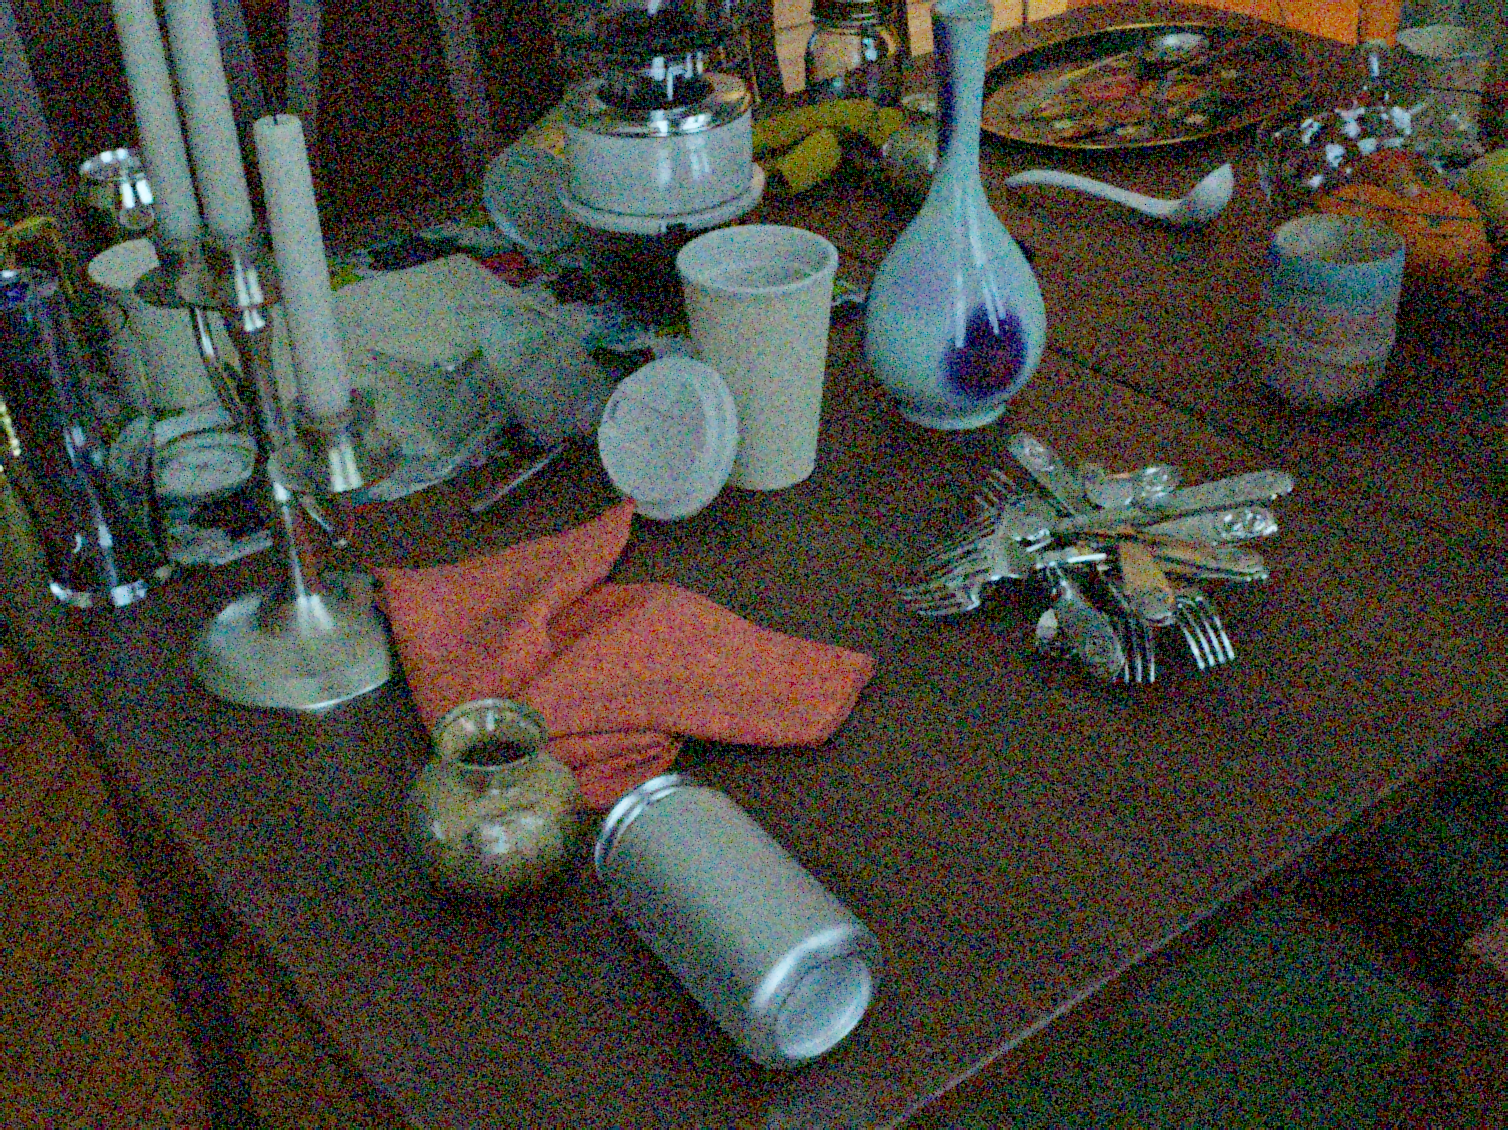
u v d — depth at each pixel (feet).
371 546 3.488
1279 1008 3.659
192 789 2.915
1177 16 5.980
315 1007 2.527
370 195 8.980
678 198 3.980
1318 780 2.851
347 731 3.025
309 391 2.583
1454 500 3.507
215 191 2.754
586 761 2.887
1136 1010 3.645
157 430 3.739
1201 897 2.648
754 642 3.132
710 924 2.368
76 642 3.257
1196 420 3.791
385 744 2.993
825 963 2.311
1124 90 5.390
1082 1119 3.455
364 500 3.622
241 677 3.094
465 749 2.662
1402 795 2.866
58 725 7.120
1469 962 1.706
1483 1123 1.787
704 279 3.552
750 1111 2.354
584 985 2.542
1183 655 3.127
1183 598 3.113
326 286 2.523
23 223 3.759
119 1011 5.887
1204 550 3.069
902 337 3.634
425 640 3.109
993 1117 3.455
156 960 6.063
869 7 5.067
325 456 2.625
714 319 3.402
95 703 3.108
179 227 3.120
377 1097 2.406
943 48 3.433
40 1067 5.699
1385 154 4.221
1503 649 3.114
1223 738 2.942
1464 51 4.822
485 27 10.419
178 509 3.615
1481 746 2.976
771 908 2.347
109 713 3.084
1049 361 4.026
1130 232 4.580
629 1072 2.413
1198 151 5.010
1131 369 3.983
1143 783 2.857
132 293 3.769
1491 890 3.916
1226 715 2.990
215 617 3.248
